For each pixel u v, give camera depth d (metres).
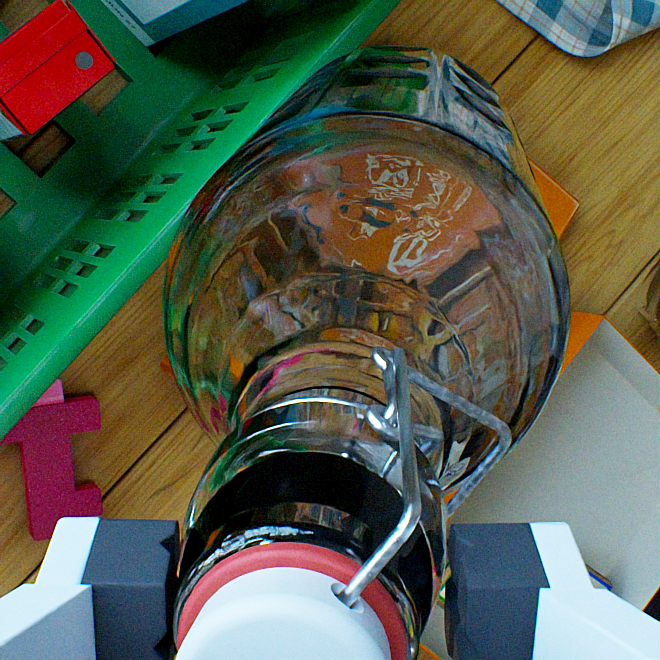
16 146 0.609
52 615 0.131
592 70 0.732
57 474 0.622
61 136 0.617
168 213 0.477
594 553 0.767
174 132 0.603
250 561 0.133
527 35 0.712
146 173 0.574
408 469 0.135
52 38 0.482
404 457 0.138
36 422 0.615
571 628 0.134
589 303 0.749
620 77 0.740
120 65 0.612
